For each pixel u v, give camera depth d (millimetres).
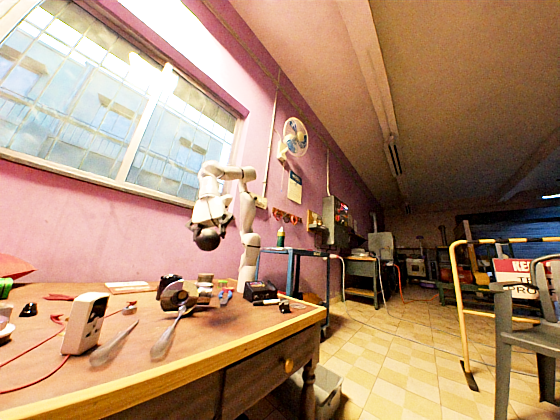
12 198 520
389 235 4165
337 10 1497
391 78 2072
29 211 552
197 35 1187
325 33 1685
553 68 1672
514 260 896
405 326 1698
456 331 1588
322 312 608
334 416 643
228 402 308
